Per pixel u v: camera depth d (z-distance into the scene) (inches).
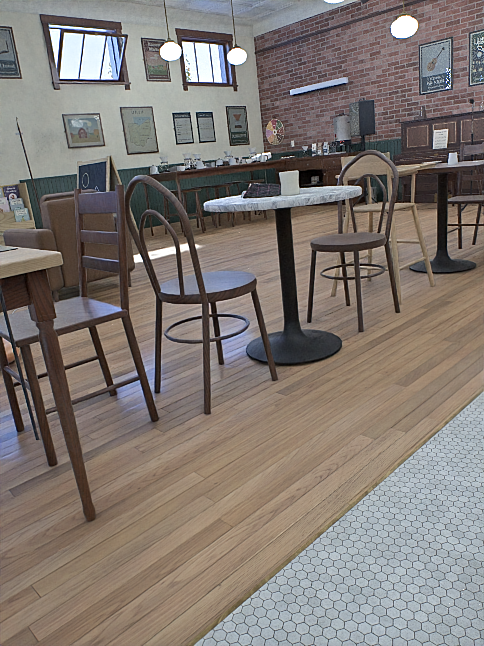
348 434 67.56
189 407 80.42
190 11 349.11
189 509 56.12
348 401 76.68
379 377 83.42
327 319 115.89
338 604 42.00
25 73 290.38
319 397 78.88
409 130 317.61
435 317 109.09
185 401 82.70
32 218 293.24
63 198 155.40
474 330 99.15
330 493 56.16
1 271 43.89
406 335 100.61
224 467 63.34
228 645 39.42
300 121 393.96
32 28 289.14
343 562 46.35
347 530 50.28
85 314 70.36
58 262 47.22
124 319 71.00
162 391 87.45
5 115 286.51
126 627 42.05
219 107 390.08
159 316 83.83
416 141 316.40
